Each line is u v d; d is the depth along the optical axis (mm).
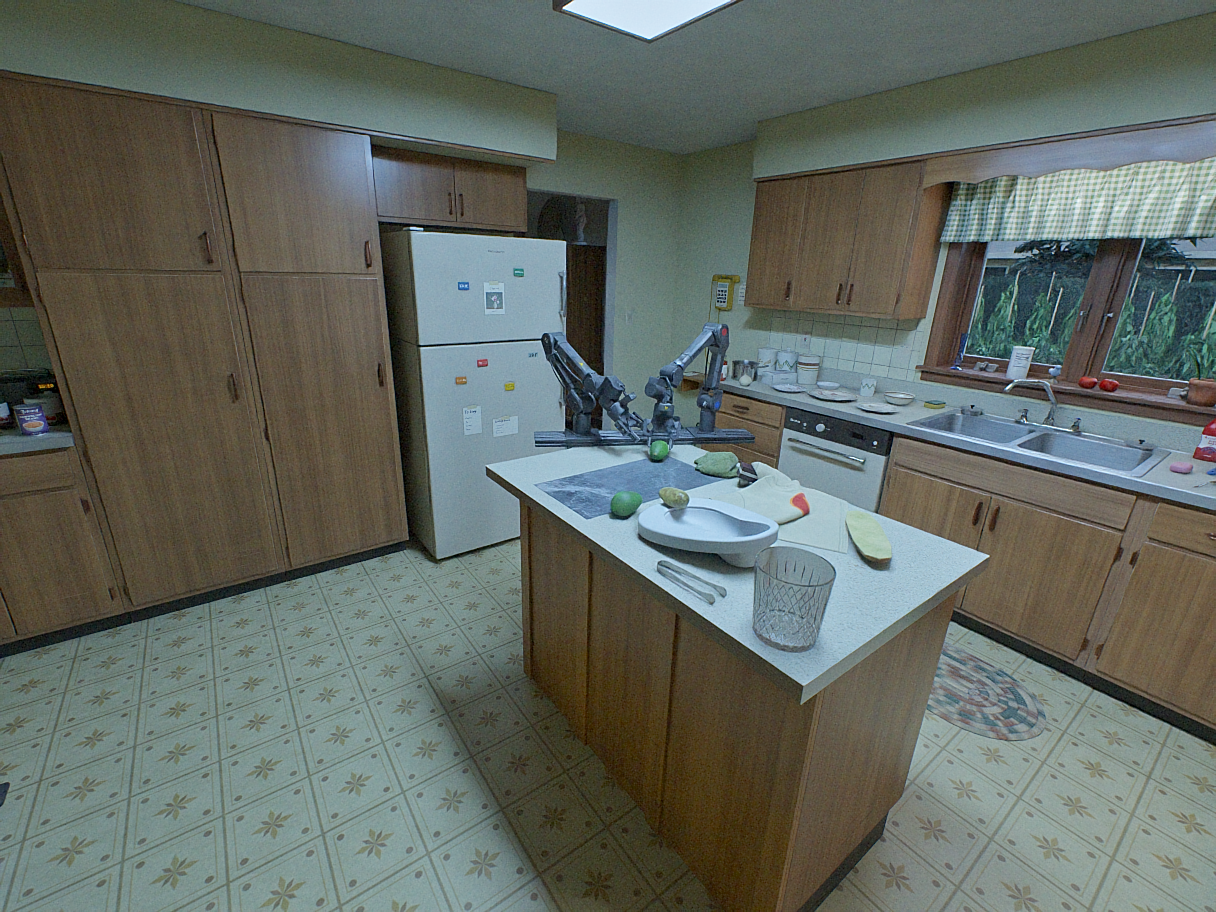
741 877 1315
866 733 1258
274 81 2129
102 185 1941
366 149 2401
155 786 1680
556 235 5404
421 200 2851
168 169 2031
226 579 2527
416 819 1603
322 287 2436
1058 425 2516
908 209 2654
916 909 1410
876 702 1241
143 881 1423
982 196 2599
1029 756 1876
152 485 2264
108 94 1896
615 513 1496
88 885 1411
